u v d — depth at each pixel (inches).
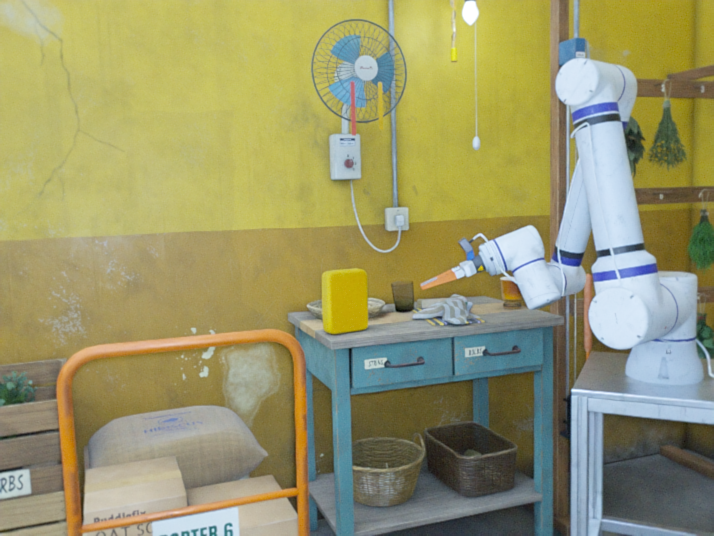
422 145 101.97
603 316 68.66
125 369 90.41
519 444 112.53
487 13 103.67
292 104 94.82
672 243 119.66
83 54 85.37
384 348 80.47
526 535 95.19
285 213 95.84
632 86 72.33
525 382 111.86
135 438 76.80
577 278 80.61
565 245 79.08
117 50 86.65
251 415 96.76
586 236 78.63
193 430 78.53
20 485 67.44
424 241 103.47
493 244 78.68
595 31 110.46
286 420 98.58
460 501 89.62
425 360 82.44
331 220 98.21
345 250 99.33
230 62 91.49
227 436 77.99
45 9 83.50
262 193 94.50
